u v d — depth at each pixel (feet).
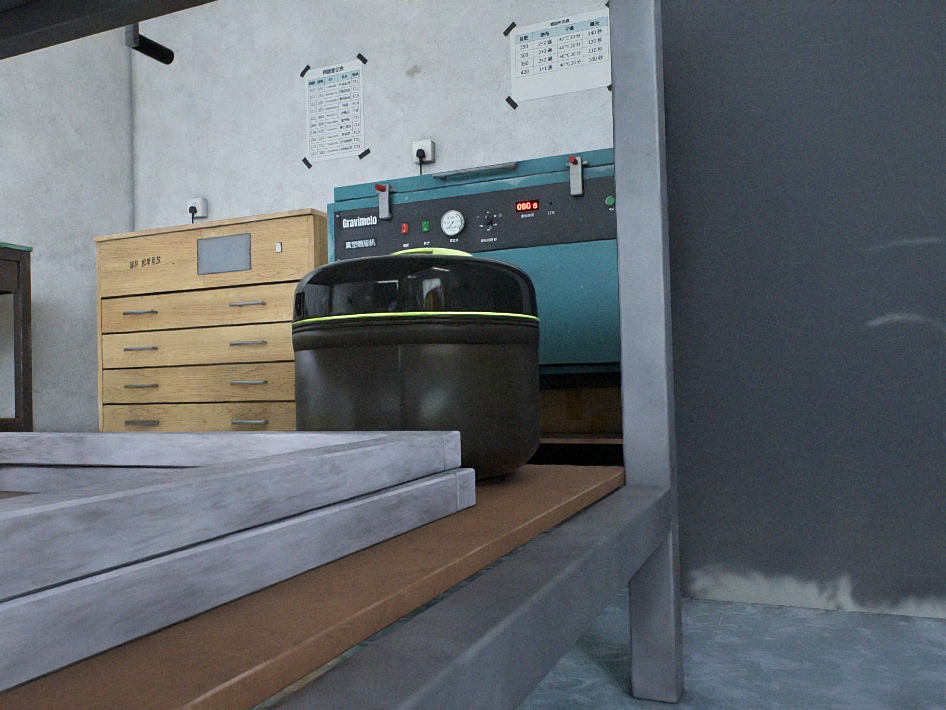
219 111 12.195
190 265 9.229
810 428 3.080
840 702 2.186
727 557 3.197
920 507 2.928
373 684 0.811
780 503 3.120
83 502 0.798
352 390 1.876
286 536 1.095
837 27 3.060
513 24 10.268
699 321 3.252
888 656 2.527
